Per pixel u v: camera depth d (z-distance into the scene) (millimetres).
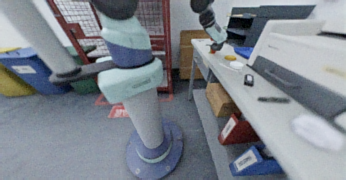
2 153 804
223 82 354
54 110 1150
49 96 1342
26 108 1178
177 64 1691
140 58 312
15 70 1112
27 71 1125
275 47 300
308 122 178
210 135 741
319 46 212
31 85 1261
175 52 1556
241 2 1046
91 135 914
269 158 411
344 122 185
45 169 719
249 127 543
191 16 1269
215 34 411
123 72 295
